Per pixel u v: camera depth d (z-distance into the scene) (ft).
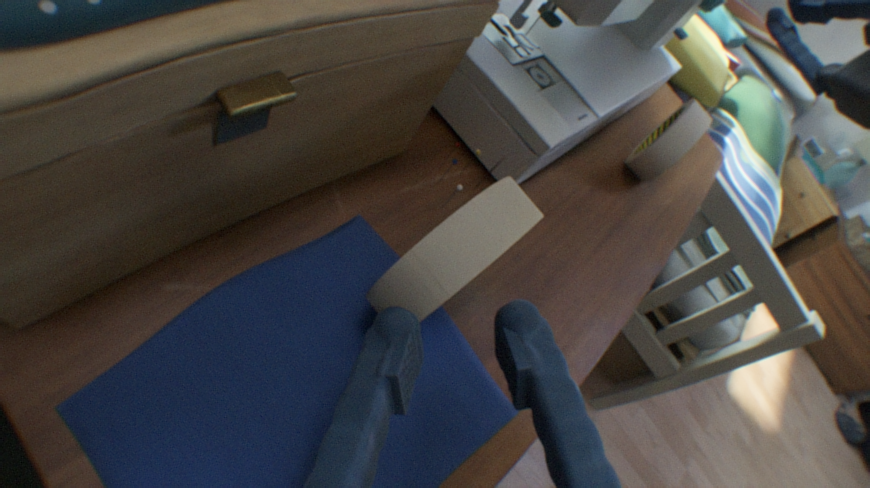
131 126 0.491
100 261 0.674
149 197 0.641
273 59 0.578
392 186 1.155
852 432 5.797
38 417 0.600
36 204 0.460
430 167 1.237
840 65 0.941
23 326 0.638
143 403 0.696
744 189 3.475
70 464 0.592
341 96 0.778
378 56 0.746
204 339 0.802
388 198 1.133
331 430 0.502
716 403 4.829
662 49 1.852
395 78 0.841
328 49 0.637
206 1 0.477
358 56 0.702
